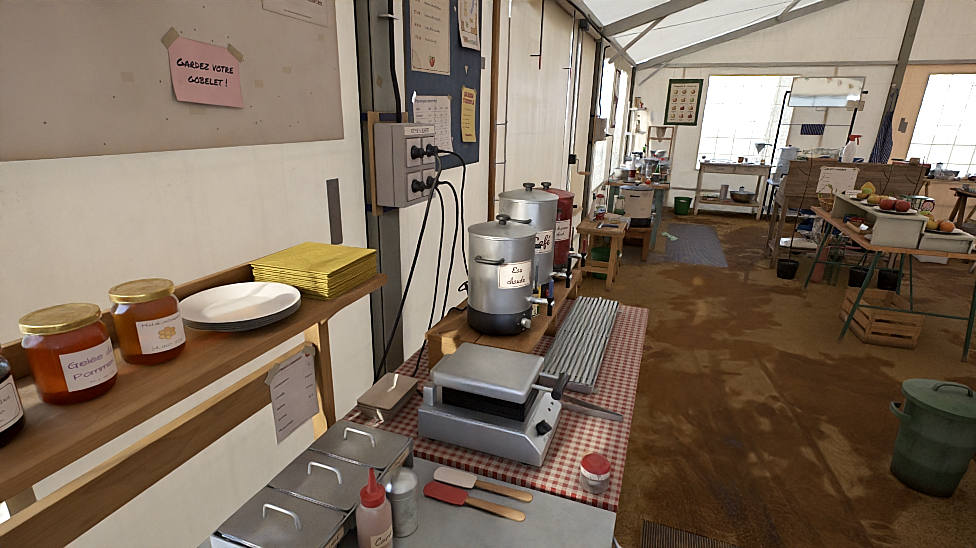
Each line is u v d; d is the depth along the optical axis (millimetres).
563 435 1240
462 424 1145
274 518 861
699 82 8059
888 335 3633
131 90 800
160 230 903
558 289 1877
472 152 2173
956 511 2069
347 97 1338
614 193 5893
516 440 1106
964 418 1975
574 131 4243
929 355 3428
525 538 939
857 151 7619
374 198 1406
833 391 2945
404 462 1112
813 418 2675
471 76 2056
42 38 684
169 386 595
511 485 1070
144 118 825
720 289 4628
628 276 4938
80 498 674
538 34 2927
